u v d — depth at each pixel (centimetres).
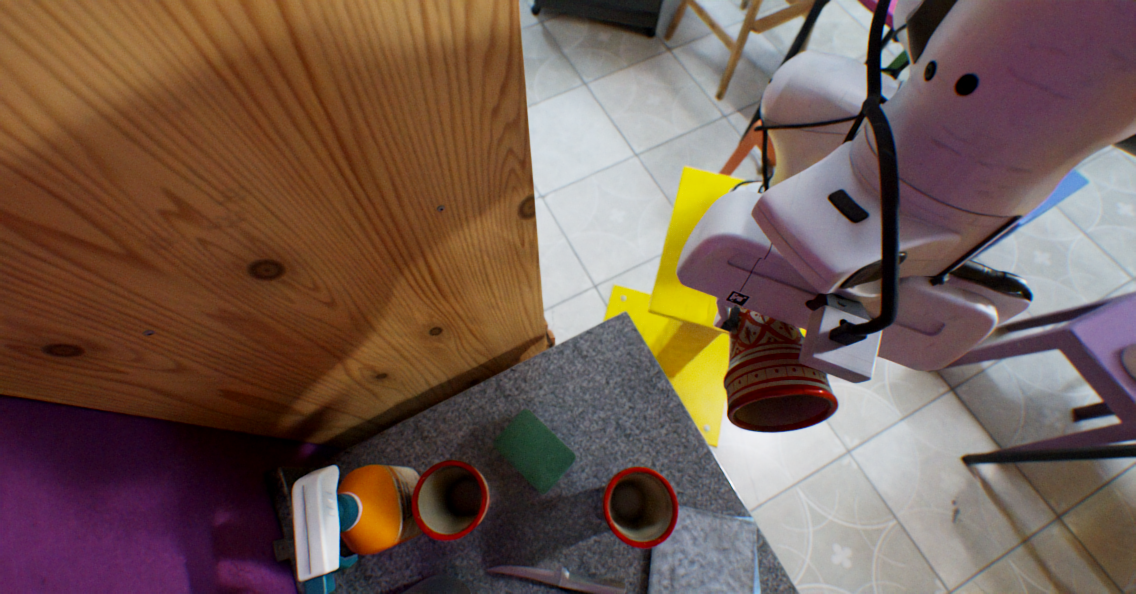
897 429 153.4
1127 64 15.4
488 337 64.5
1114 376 114.0
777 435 153.0
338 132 25.0
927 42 22.9
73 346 29.2
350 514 39.5
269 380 45.2
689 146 196.2
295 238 30.3
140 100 19.2
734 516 57.9
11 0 15.0
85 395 33.9
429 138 28.4
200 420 45.6
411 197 32.2
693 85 208.4
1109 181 187.7
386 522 45.2
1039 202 20.8
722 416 154.1
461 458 60.8
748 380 34.6
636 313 167.6
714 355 161.7
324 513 36.0
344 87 22.9
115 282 26.5
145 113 19.7
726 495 58.8
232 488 47.5
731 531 56.6
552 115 203.0
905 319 30.4
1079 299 169.4
